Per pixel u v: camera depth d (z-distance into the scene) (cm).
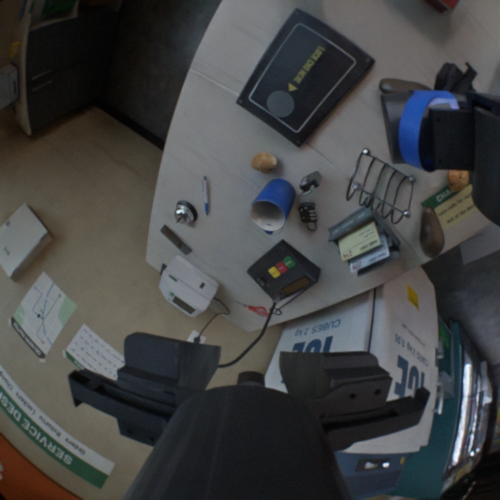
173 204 68.8
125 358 8.2
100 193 117.0
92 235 104.4
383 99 12.1
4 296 59.3
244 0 21.3
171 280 82.9
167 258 98.5
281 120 36.7
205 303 85.5
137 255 114.5
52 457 34.1
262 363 120.8
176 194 64.8
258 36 26.7
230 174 52.0
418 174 33.0
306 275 59.7
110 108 150.6
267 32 25.7
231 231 66.8
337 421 6.9
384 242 42.2
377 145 33.5
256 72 31.2
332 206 47.1
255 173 49.1
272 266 66.0
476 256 112.3
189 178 58.0
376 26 18.1
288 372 12.4
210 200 61.0
